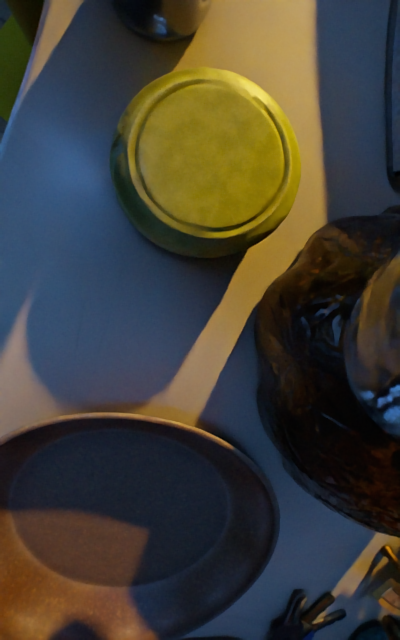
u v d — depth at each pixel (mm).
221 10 101
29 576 131
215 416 137
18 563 129
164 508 139
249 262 125
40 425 99
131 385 128
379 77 116
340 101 116
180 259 120
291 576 174
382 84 117
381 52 114
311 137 118
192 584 148
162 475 135
